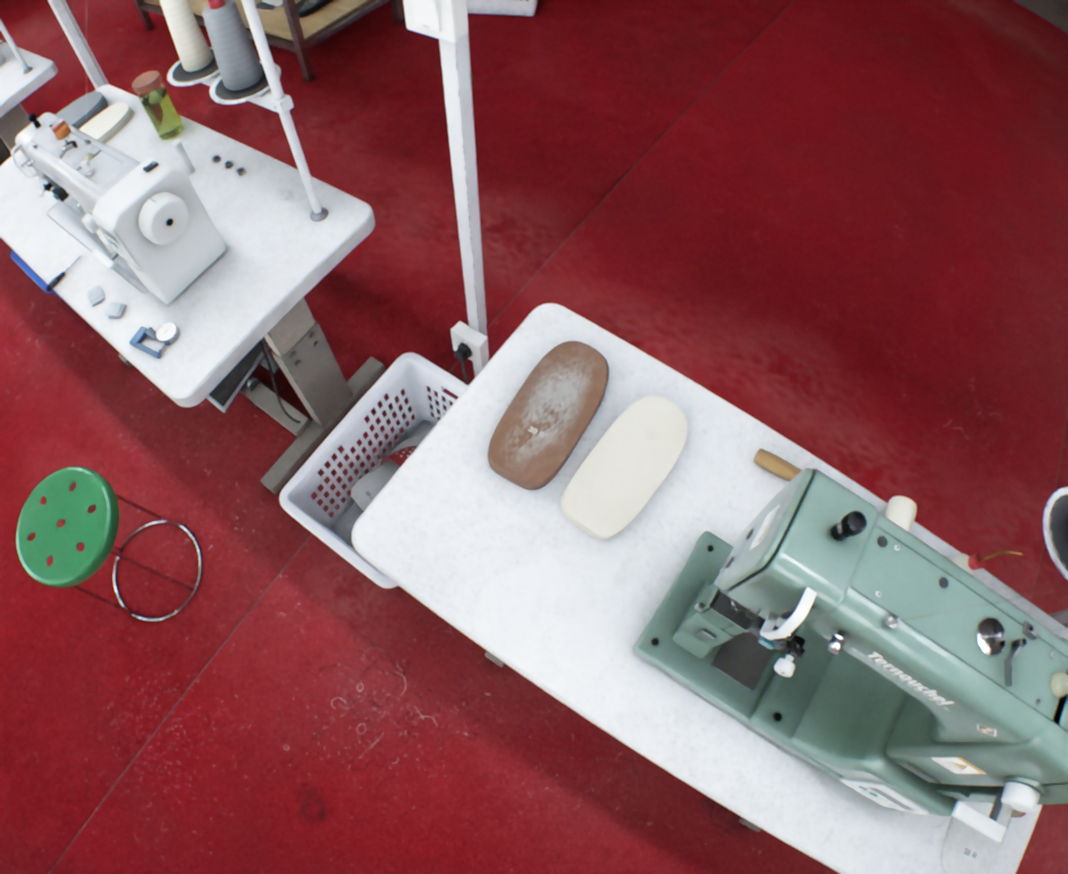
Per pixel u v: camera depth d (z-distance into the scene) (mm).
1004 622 429
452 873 1303
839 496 482
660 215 2189
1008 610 433
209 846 1309
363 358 1924
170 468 1766
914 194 2298
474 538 899
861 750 634
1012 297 2064
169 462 1774
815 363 1912
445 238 2138
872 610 441
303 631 1564
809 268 2089
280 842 1325
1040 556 1606
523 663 822
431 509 918
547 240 2130
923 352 1937
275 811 1359
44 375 1923
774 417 1827
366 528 906
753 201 2234
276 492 1711
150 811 1338
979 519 1669
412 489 932
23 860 1241
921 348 1944
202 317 1078
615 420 979
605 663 820
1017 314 2026
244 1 743
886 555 459
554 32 2770
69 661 1502
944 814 570
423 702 1489
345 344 1948
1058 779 394
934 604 439
